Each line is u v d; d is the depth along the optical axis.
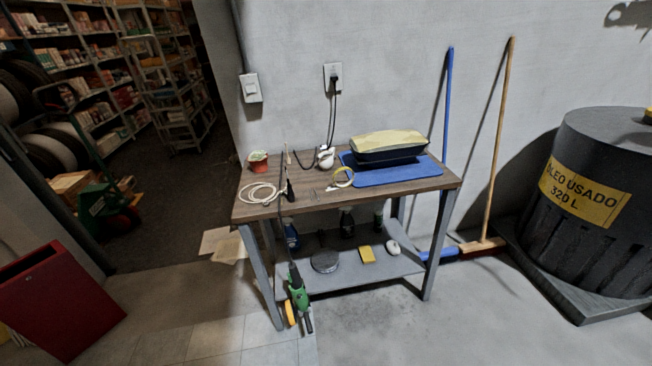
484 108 1.415
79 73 3.740
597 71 1.404
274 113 1.241
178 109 3.428
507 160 1.649
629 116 1.235
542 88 1.406
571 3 1.186
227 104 1.182
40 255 1.267
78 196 1.992
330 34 1.097
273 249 1.654
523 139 1.578
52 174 2.526
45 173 2.504
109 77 3.801
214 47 1.052
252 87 1.111
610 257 1.215
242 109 1.206
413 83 1.273
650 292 1.270
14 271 1.199
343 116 1.307
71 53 3.173
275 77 1.154
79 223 1.633
